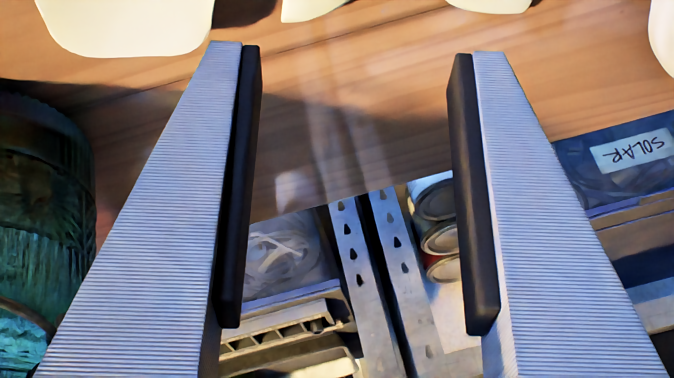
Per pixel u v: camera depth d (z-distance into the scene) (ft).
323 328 3.052
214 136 0.237
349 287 2.927
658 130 3.227
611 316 0.204
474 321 0.221
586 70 1.071
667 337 2.639
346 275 2.958
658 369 0.195
